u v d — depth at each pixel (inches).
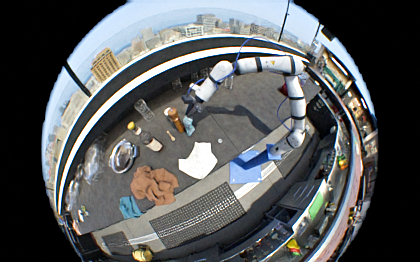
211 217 49.96
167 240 44.15
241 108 29.18
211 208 51.71
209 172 23.42
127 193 21.44
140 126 28.16
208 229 47.48
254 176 56.51
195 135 26.46
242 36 20.59
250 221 48.23
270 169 58.31
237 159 60.08
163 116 28.89
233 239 44.78
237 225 47.89
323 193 23.92
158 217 49.42
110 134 28.04
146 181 18.47
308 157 59.04
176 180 22.60
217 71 13.03
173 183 22.45
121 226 44.08
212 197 53.76
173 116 19.86
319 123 61.05
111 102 15.98
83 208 15.50
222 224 48.36
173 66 18.44
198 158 22.60
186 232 46.87
